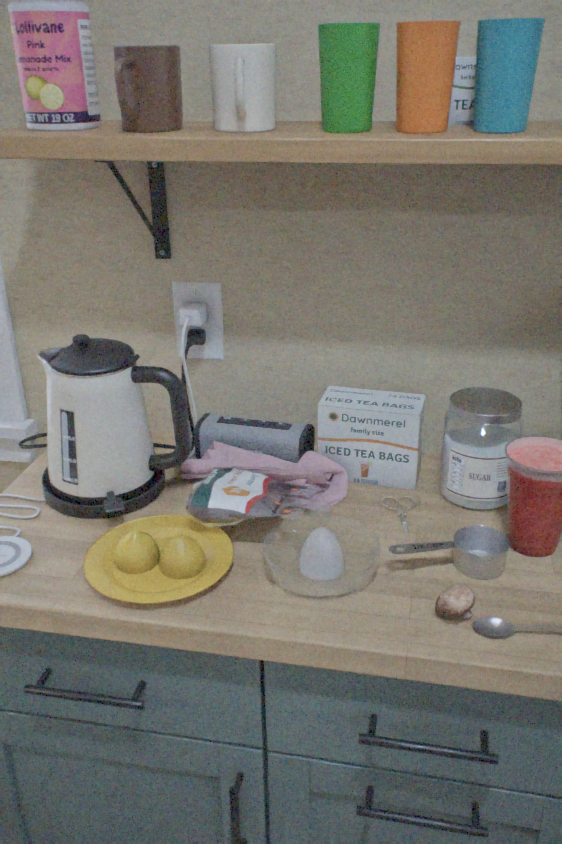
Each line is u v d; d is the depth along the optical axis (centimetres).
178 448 111.5
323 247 116.8
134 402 108.8
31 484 120.4
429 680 86.6
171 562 97.1
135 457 110.9
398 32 88.9
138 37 109.5
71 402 104.9
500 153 86.2
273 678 94.8
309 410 128.9
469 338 118.3
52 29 95.6
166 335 128.3
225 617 91.7
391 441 114.4
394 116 107.2
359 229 114.6
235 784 101.1
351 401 116.1
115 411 106.5
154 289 125.2
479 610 92.2
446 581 97.2
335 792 101.0
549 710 88.4
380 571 99.2
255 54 92.2
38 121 100.4
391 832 103.2
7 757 112.0
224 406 131.8
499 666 84.0
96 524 110.0
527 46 85.8
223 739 101.0
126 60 92.6
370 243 115.2
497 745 92.2
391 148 88.2
